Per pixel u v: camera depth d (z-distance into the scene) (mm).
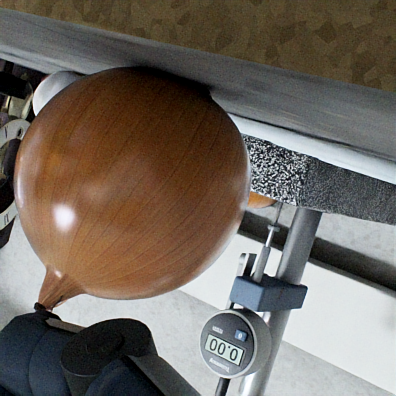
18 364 135
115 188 216
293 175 500
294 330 891
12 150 905
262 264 662
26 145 235
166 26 166
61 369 129
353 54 138
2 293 1294
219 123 234
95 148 218
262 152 513
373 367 827
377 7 136
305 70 144
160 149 219
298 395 933
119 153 217
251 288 656
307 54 143
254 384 717
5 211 882
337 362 853
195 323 1041
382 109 153
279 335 717
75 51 276
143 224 218
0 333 141
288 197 500
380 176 391
